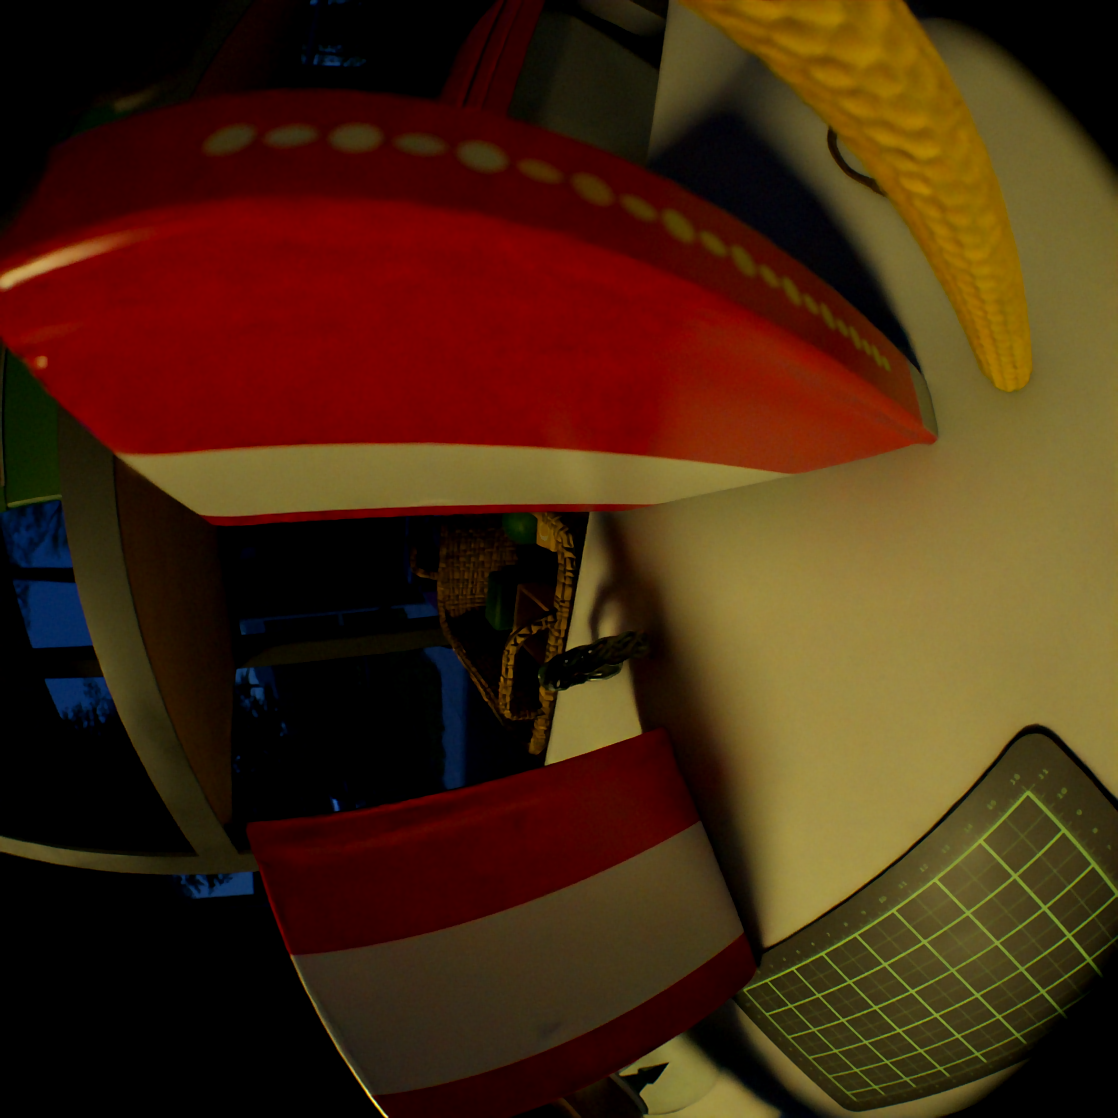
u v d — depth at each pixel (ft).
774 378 0.236
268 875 0.379
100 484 0.447
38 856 0.379
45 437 0.478
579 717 0.998
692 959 0.504
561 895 0.515
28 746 2.247
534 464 0.367
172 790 0.670
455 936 0.429
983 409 0.302
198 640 1.079
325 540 16.856
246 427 0.191
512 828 0.554
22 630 3.035
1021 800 0.245
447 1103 0.245
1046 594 0.257
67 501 0.410
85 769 4.135
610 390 0.227
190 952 3.815
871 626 0.448
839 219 0.386
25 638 3.098
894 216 0.321
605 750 0.688
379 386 0.186
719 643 0.655
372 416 0.217
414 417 0.230
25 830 0.376
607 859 0.572
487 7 7.724
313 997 0.298
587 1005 0.416
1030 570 0.274
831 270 0.422
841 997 0.368
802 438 0.336
